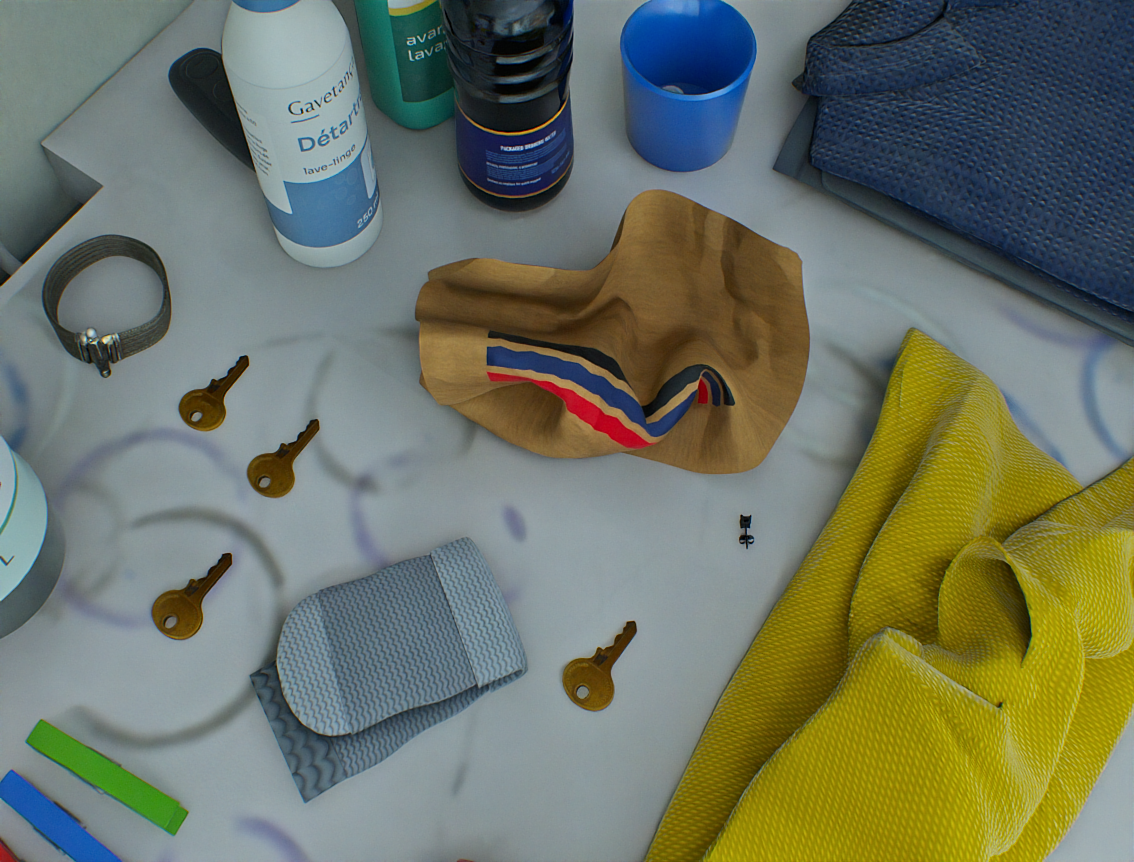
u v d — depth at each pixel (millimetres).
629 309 597
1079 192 606
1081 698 513
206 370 596
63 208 702
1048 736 468
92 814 498
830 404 589
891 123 631
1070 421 586
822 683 509
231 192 647
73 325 607
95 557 550
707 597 543
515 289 549
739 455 556
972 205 599
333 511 561
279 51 515
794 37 701
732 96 613
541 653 531
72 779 504
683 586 546
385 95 653
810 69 655
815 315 613
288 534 556
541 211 642
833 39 666
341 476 570
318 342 604
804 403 590
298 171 564
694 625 537
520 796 503
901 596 511
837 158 621
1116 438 582
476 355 523
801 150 648
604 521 560
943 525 511
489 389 552
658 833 487
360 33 633
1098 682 514
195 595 540
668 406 552
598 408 536
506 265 528
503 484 568
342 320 610
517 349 524
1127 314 582
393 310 613
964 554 492
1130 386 595
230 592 543
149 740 512
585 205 644
